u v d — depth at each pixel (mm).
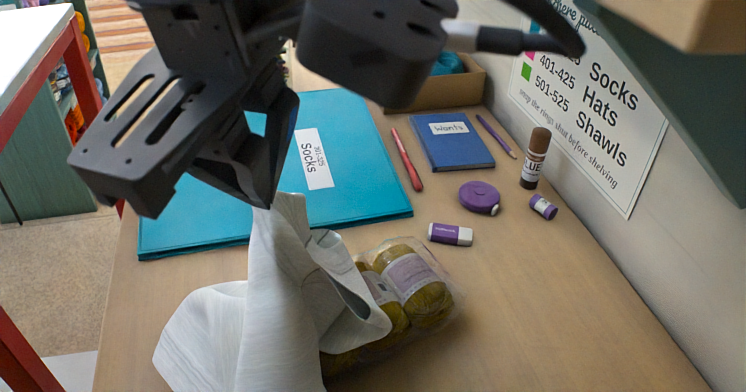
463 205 598
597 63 530
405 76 157
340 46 156
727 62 244
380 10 159
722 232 396
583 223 601
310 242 358
